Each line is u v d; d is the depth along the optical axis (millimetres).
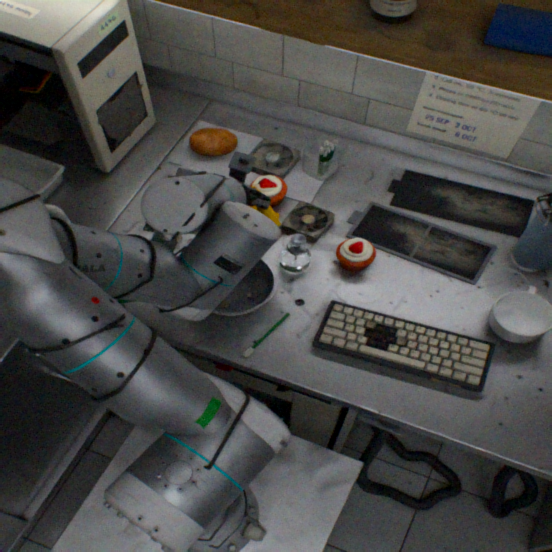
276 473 1206
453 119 1453
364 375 1311
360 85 1466
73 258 884
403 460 2100
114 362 776
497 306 1358
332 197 1533
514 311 1372
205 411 818
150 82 1720
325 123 1609
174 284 1013
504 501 2040
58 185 1541
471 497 2045
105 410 2054
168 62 1634
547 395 1291
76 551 1141
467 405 1280
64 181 1555
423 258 1446
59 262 774
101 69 1341
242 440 824
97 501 1182
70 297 762
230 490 818
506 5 1043
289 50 1452
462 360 1297
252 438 829
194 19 1476
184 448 815
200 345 1343
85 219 1500
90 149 1492
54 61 1252
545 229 1284
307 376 1309
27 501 1888
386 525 2003
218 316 1376
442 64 1060
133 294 983
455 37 1092
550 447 1240
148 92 1538
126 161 1586
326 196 1535
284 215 1507
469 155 1526
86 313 767
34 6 1276
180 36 1539
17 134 1607
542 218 1275
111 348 775
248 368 1322
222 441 812
